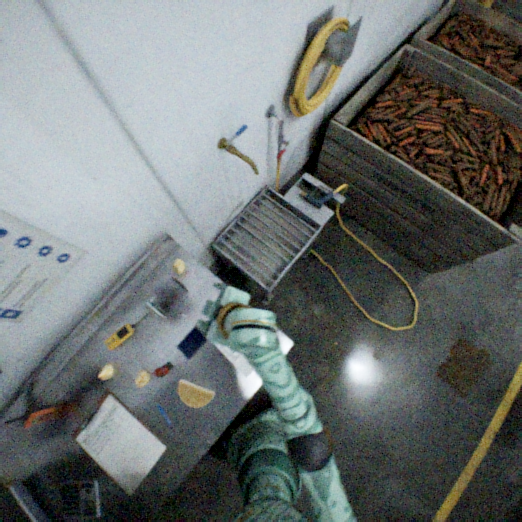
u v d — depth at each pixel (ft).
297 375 5.552
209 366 2.942
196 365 2.951
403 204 4.915
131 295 3.238
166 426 2.765
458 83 5.022
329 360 5.613
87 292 2.842
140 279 3.233
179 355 2.993
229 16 1.980
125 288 3.079
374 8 3.776
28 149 1.479
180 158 2.696
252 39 2.352
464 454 4.877
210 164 3.204
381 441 5.070
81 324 2.825
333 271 6.143
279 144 3.848
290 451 1.489
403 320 5.786
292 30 2.698
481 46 5.497
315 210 4.854
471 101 5.116
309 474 1.469
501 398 5.151
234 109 2.864
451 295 5.896
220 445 5.198
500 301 5.786
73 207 2.024
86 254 2.472
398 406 5.254
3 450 2.715
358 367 5.538
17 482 2.517
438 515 4.559
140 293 3.240
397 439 5.062
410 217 5.054
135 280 3.151
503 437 4.909
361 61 4.857
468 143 4.592
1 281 1.850
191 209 3.533
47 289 2.303
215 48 2.103
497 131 4.589
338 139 4.767
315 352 5.678
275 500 2.330
